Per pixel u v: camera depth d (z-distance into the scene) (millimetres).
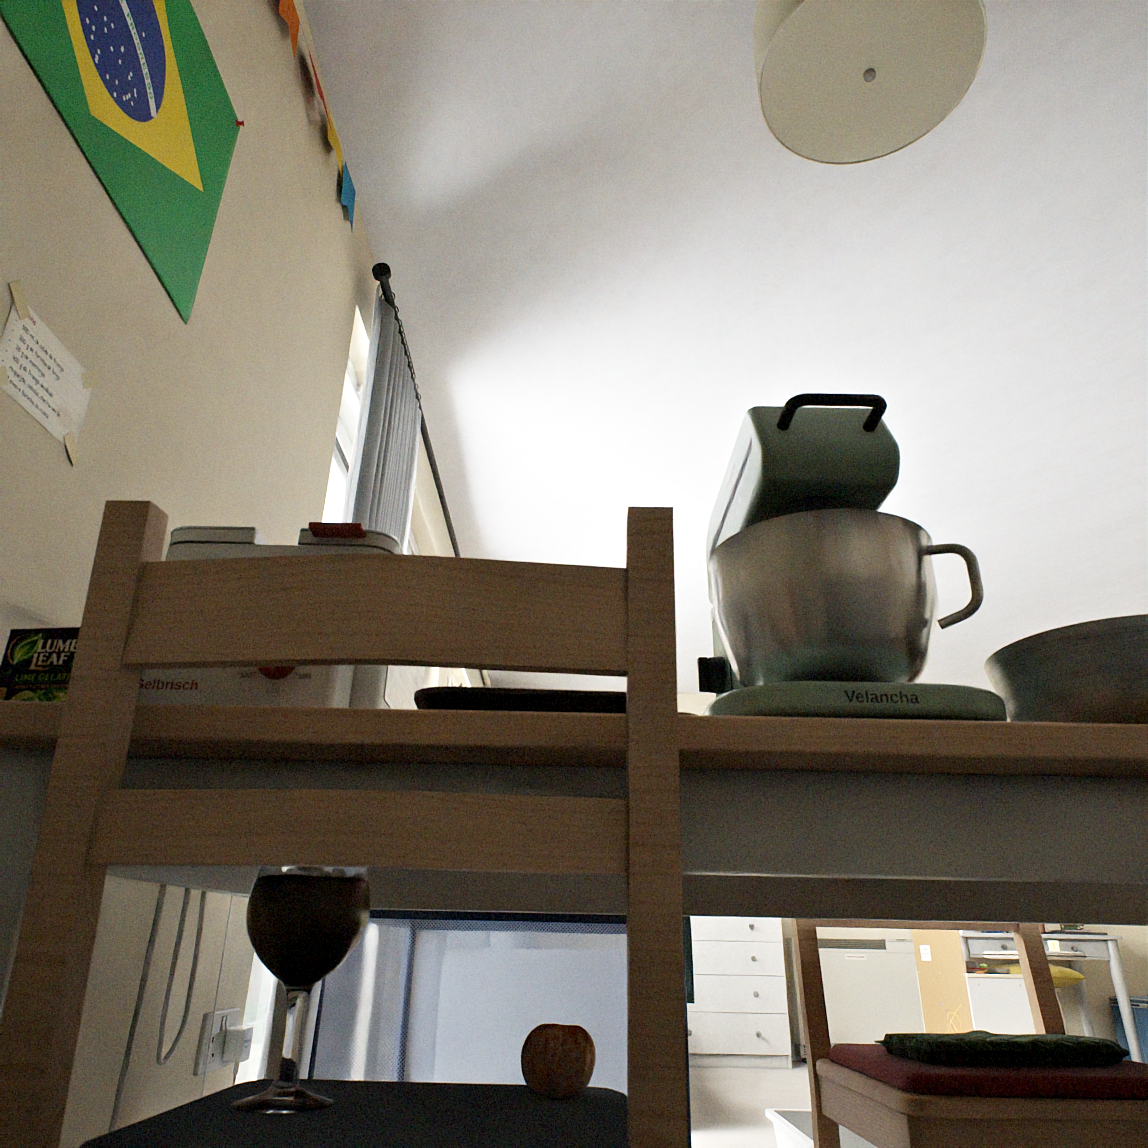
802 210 2139
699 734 589
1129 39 1725
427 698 629
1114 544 3812
